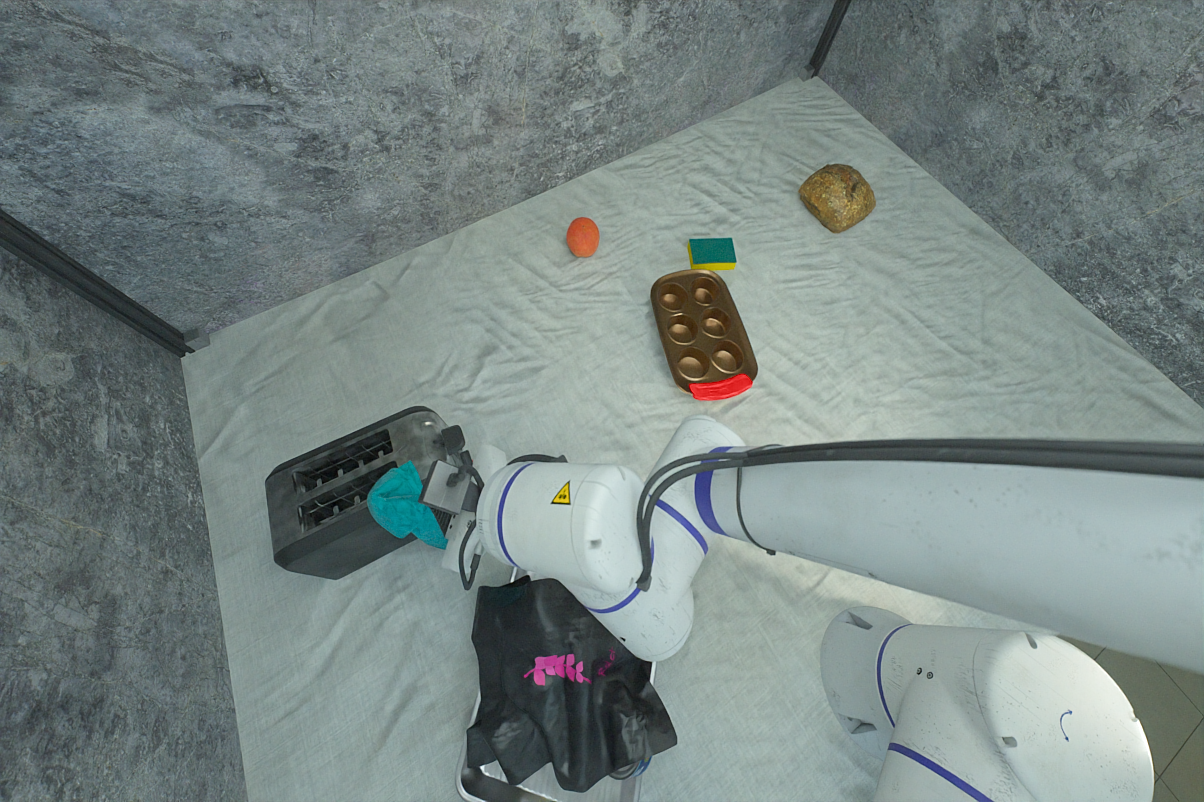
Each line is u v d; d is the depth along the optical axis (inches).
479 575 28.29
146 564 23.77
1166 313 34.37
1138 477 6.88
